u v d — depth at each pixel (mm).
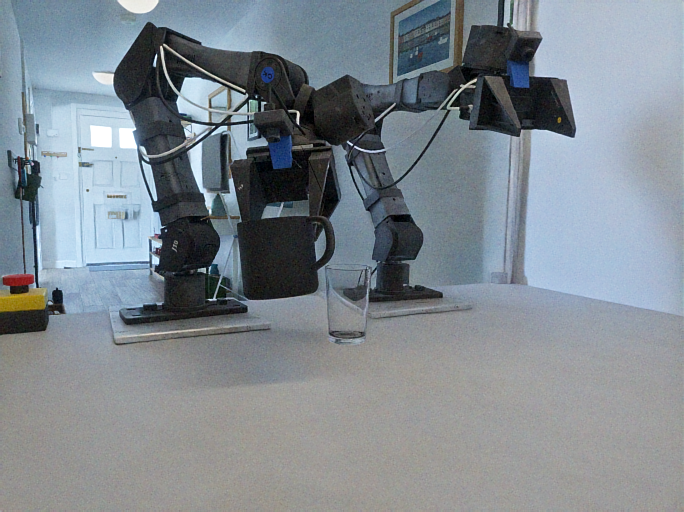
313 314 881
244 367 596
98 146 6755
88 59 4994
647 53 955
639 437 432
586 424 456
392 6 2120
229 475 362
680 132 907
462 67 796
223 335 735
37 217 3828
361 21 2337
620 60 1004
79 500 330
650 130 955
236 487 347
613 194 1027
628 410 489
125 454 390
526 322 847
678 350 696
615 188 1022
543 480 362
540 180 1191
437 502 334
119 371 576
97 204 6823
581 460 392
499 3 1585
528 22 1195
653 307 962
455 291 1133
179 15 3756
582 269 1097
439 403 499
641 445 418
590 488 353
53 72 5538
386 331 773
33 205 4843
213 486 348
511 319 867
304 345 691
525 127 736
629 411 487
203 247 781
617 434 437
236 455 391
